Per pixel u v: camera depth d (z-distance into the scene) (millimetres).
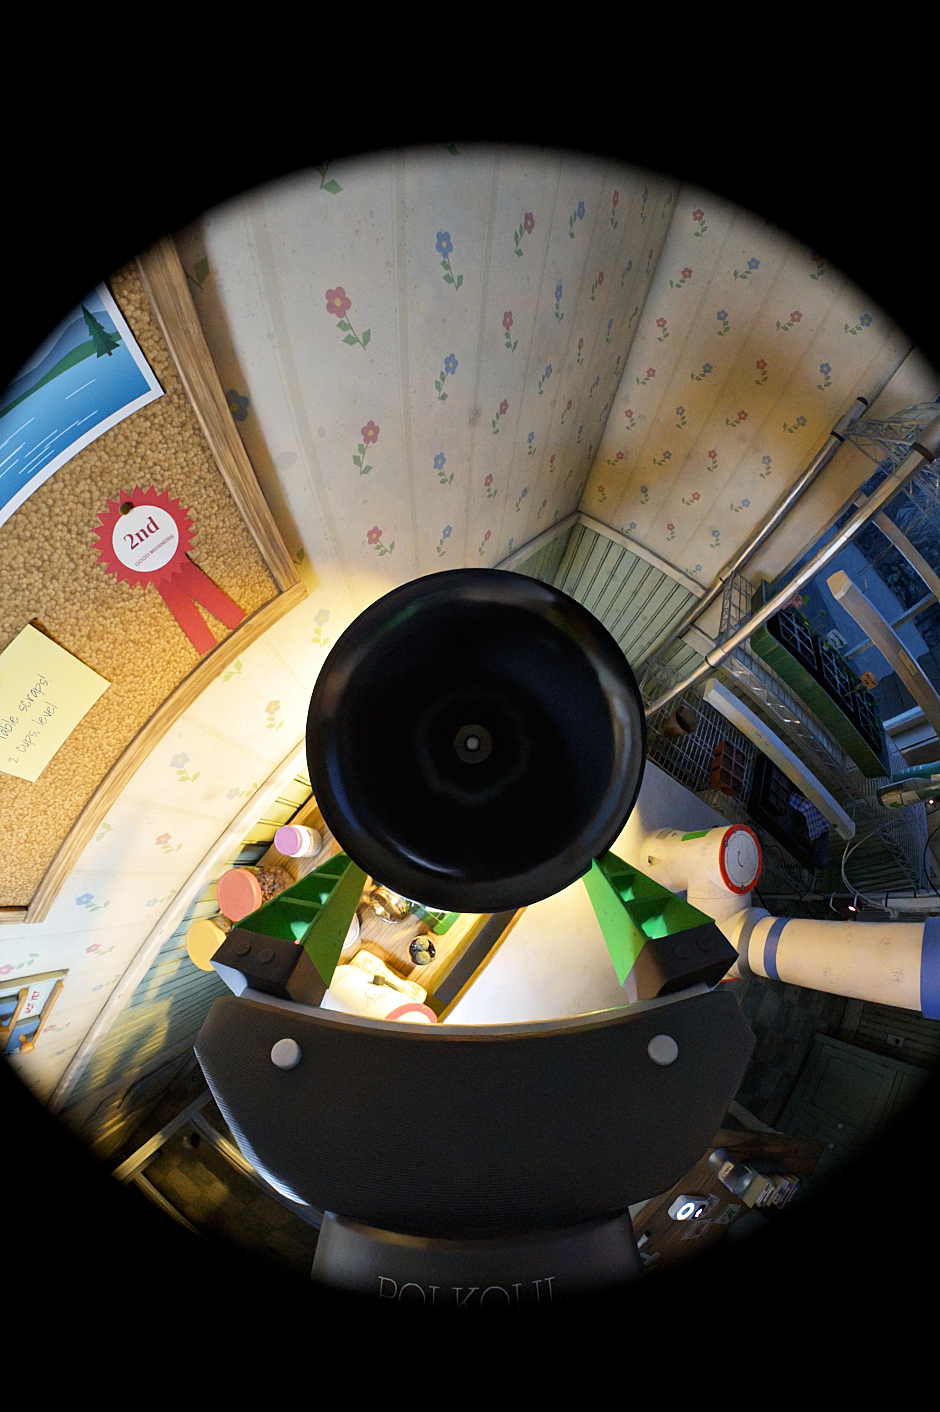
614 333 299
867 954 109
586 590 1107
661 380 396
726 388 321
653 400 450
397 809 123
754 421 338
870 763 345
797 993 907
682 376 359
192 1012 477
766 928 248
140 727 185
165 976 328
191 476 119
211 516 153
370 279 87
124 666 149
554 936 466
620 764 105
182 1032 455
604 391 447
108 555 98
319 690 98
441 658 142
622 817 98
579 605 103
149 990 287
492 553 619
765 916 273
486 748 261
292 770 444
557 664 125
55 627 84
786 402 256
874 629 279
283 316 80
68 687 107
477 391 261
